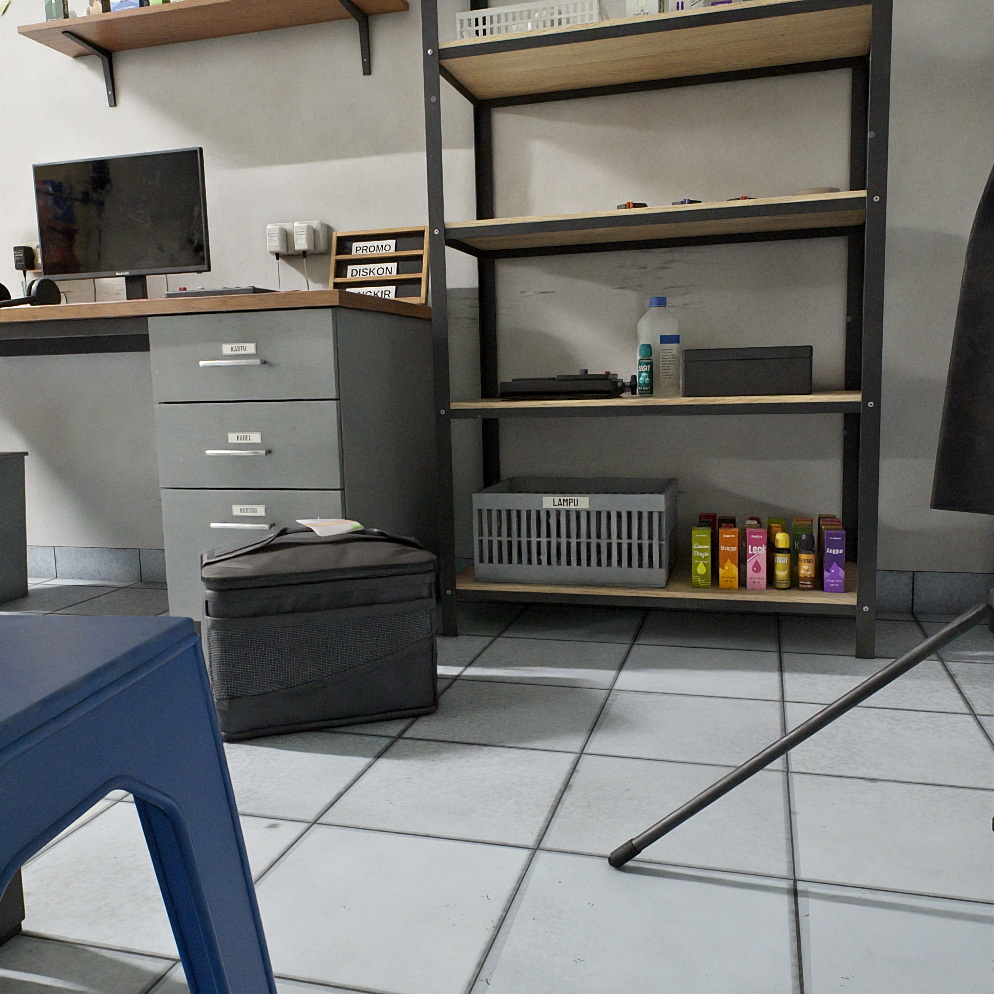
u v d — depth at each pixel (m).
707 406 1.892
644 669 1.838
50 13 2.471
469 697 1.705
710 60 2.072
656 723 1.555
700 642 2.010
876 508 1.825
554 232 2.093
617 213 1.892
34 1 2.638
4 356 2.760
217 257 2.585
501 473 2.439
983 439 1.645
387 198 2.428
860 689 0.998
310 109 2.455
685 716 1.583
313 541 1.664
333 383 1.852
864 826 1.190
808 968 0.913
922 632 2.041
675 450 2.307
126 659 0.448
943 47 2.038
